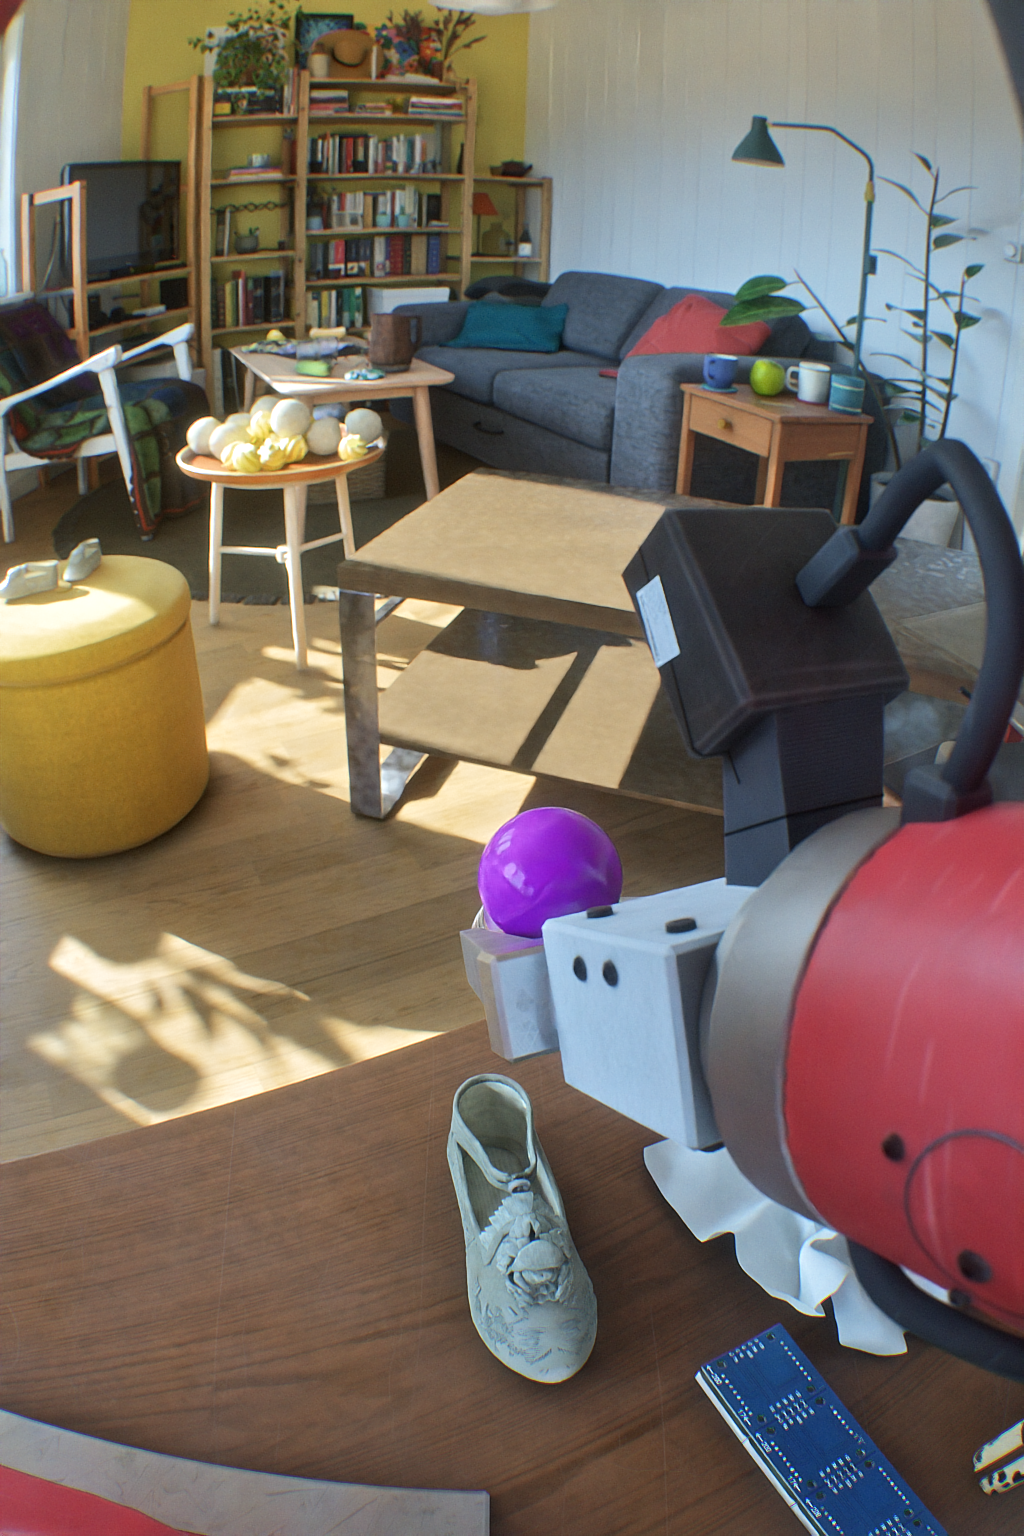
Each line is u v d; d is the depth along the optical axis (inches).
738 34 106.23
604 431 103.13
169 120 131.02
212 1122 13.38
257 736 69.70
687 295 119.22
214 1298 10.70
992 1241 3.31
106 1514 5.23
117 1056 43.03
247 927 52.05
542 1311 9.91
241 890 54.76
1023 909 3.67
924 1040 3.86
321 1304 10.83
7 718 49.37
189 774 58.39
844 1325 9.85
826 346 111.11
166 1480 7.67
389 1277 11.30
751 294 97.23
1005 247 83.95
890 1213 4.03
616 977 7.05
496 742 57.80
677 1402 9.61
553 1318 9.88
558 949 8.07
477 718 60.19
